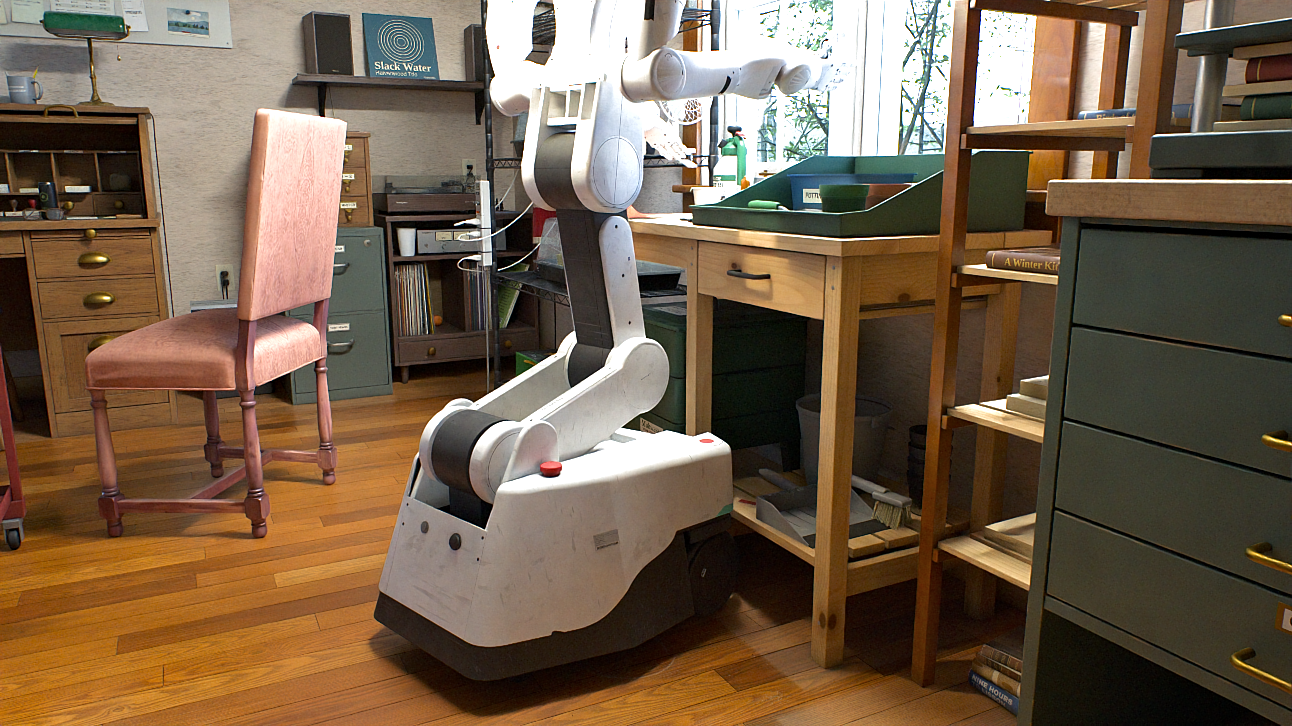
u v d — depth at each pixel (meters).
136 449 3.051
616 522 1.634
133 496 2.603
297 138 2.227
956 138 1.429
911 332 2.133
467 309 4.059
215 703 1.578
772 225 1.709
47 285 3.094
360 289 3.673
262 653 1.743
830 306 1.565
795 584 2.032
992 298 1.749
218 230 3.925
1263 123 0.957
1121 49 1.558
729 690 1.614
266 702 1.581
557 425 1.689
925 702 1.576
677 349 2.091
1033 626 1.126
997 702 1.568
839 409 1.582
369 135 3.695
